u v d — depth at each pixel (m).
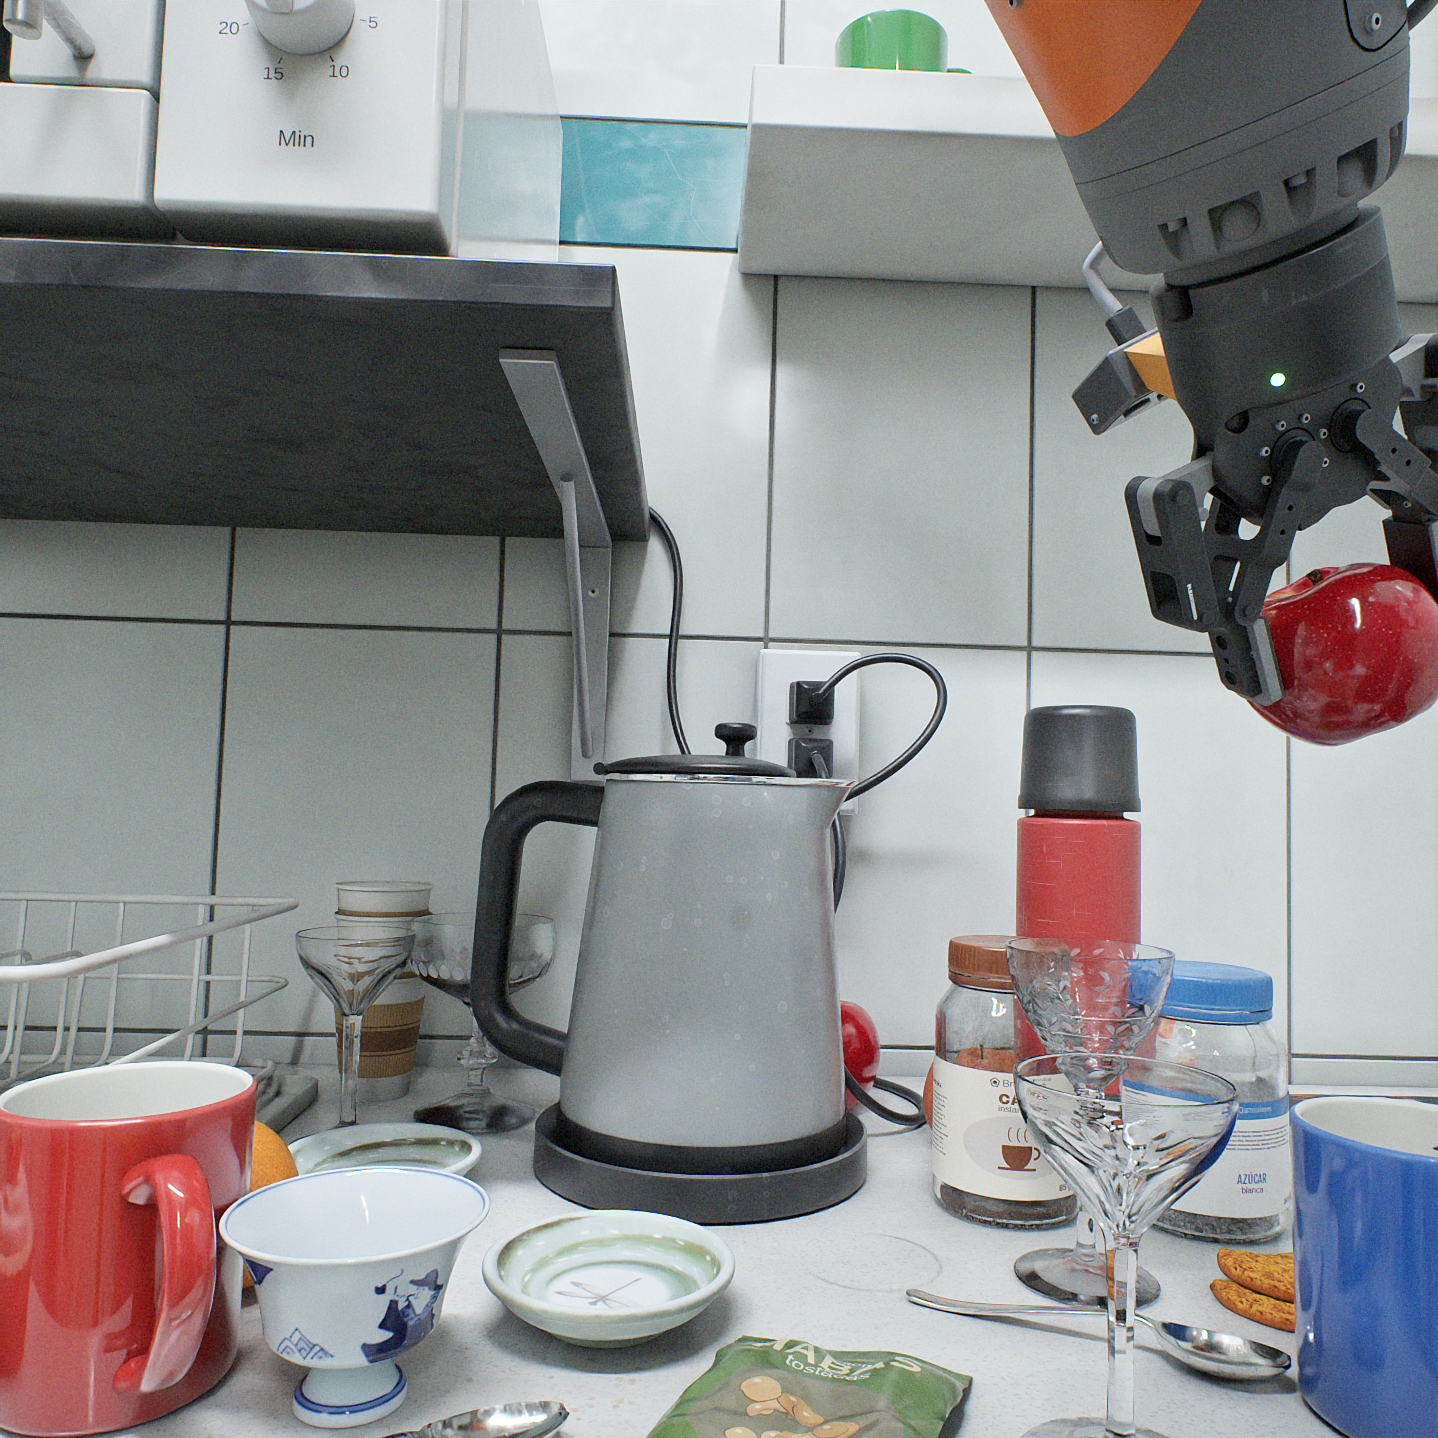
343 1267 0.329
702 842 0.559
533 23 0.655
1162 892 0.837
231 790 0.818
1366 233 0.362
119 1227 0.342
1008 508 0.851
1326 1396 0.364
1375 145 0.341
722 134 0.862
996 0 0.360
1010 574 0.848
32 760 0.815
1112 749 0.683
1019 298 0.862
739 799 0.566
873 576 0.844
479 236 0.517
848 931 0.827
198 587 0.827
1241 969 0.565
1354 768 0.847
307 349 0.485
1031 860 0.696
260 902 0.710
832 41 0.869
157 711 0.820
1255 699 0.446
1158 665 0.847
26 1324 0.337
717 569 0.841
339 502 0.744
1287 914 0.841
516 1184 0.570
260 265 0.435
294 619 0.827
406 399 0.544
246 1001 0.626
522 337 0.466
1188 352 0.394
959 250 0.805
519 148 0.620
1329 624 0.433
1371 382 0.409
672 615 0.818
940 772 0.837
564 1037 0.625
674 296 0.853
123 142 0.435
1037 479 0.853
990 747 0.839
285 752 0.821
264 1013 0.809
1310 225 0.354
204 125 0.437
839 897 0.675
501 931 0.632
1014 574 0.848
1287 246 0.363
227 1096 0.408
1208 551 0.435
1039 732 0.701
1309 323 0.368
